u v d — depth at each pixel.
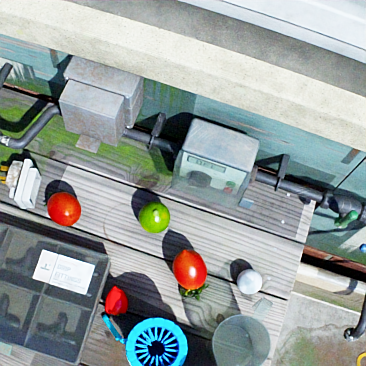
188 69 0.740
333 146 0.841
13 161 0.939
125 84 0.794
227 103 0.790
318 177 0.955
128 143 1.010
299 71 0.742
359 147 0.778
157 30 0.747
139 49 0.736
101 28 0.741
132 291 0.916
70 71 0.795
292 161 0.933
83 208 0.959
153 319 0.795
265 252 0.959
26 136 0.892
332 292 1.394
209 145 0.835
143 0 0.764
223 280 0.936
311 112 0.738
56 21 0.740
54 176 0.976
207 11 0.766
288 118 0.772
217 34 0.753
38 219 0.945
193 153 0.832
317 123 0.758
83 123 0.829
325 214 1.096
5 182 0.917
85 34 0.740
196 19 0.759
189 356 0.885
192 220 0.968
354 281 1.334
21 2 0.747
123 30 0.742
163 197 0.991
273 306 0.926
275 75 0.737
